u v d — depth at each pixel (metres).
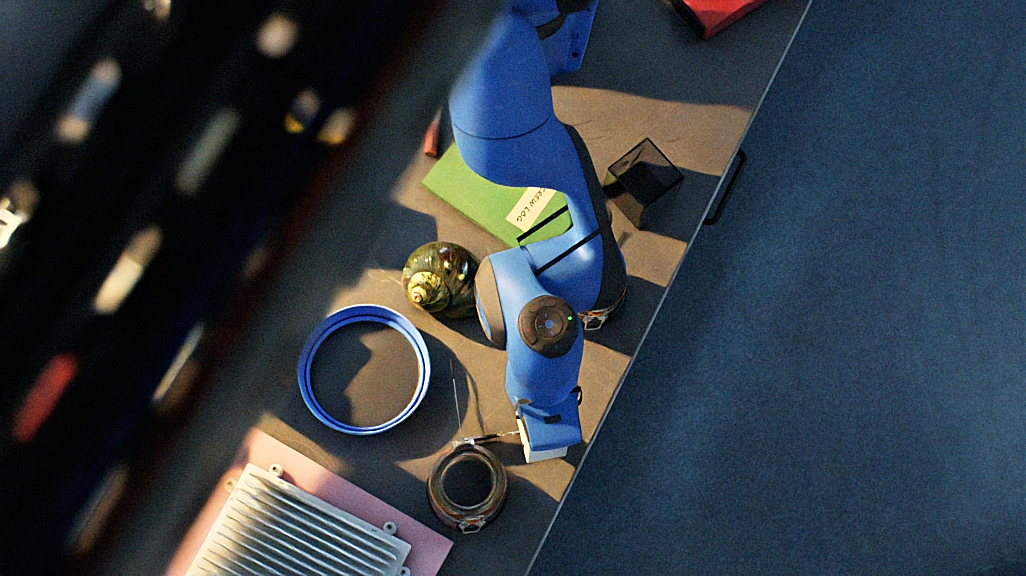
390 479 1.788
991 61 3.003
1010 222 2.878
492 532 1.772
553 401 1.588
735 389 2.732
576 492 2.650
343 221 0.307
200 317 0.323
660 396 2.720
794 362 2.756
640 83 1.994
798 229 2.851
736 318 2.781
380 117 0.315
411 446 1.804
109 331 0.310
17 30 0.295
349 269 0.334
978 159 2.923
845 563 2.628
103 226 0.321
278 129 0.351
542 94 1.378
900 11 3.034
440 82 0.332
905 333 2.787
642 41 2.017
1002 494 2.687
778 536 2.639
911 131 2.938
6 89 0.302
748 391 2.732
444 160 1.927
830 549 2.636
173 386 1.815
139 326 0.314
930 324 2.796
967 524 2.664
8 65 0.298
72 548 0.314
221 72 0.346
